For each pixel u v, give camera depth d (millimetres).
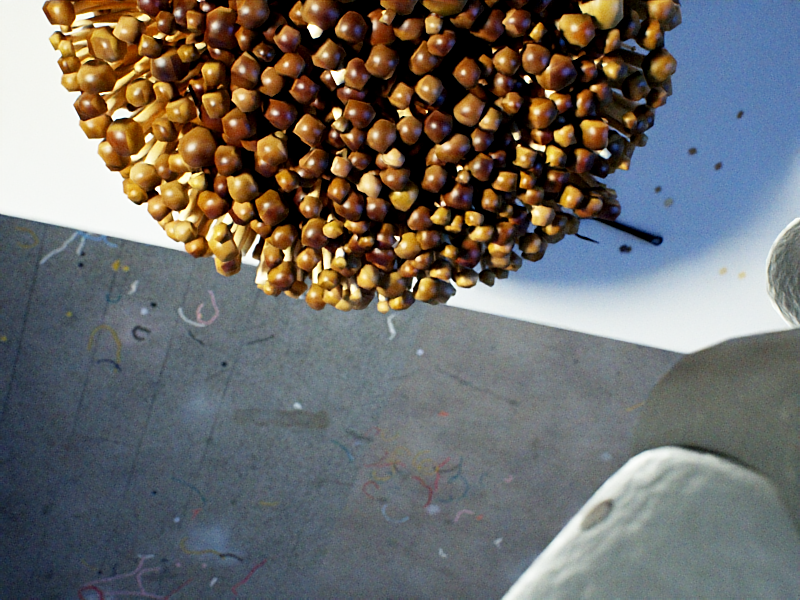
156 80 208
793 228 103
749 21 330
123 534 1323
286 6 191
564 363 1301
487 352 1273
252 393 1247
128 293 1152
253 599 1418
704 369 59
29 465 1246
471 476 1371
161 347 1194
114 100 236
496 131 209
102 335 1173
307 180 203
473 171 203
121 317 1166
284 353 1225
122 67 235
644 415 62
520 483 1392
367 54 207
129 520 1314
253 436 1280
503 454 1361
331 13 182
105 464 1264
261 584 1406
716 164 353
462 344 1261
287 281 227
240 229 239
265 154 195
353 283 232
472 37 208
